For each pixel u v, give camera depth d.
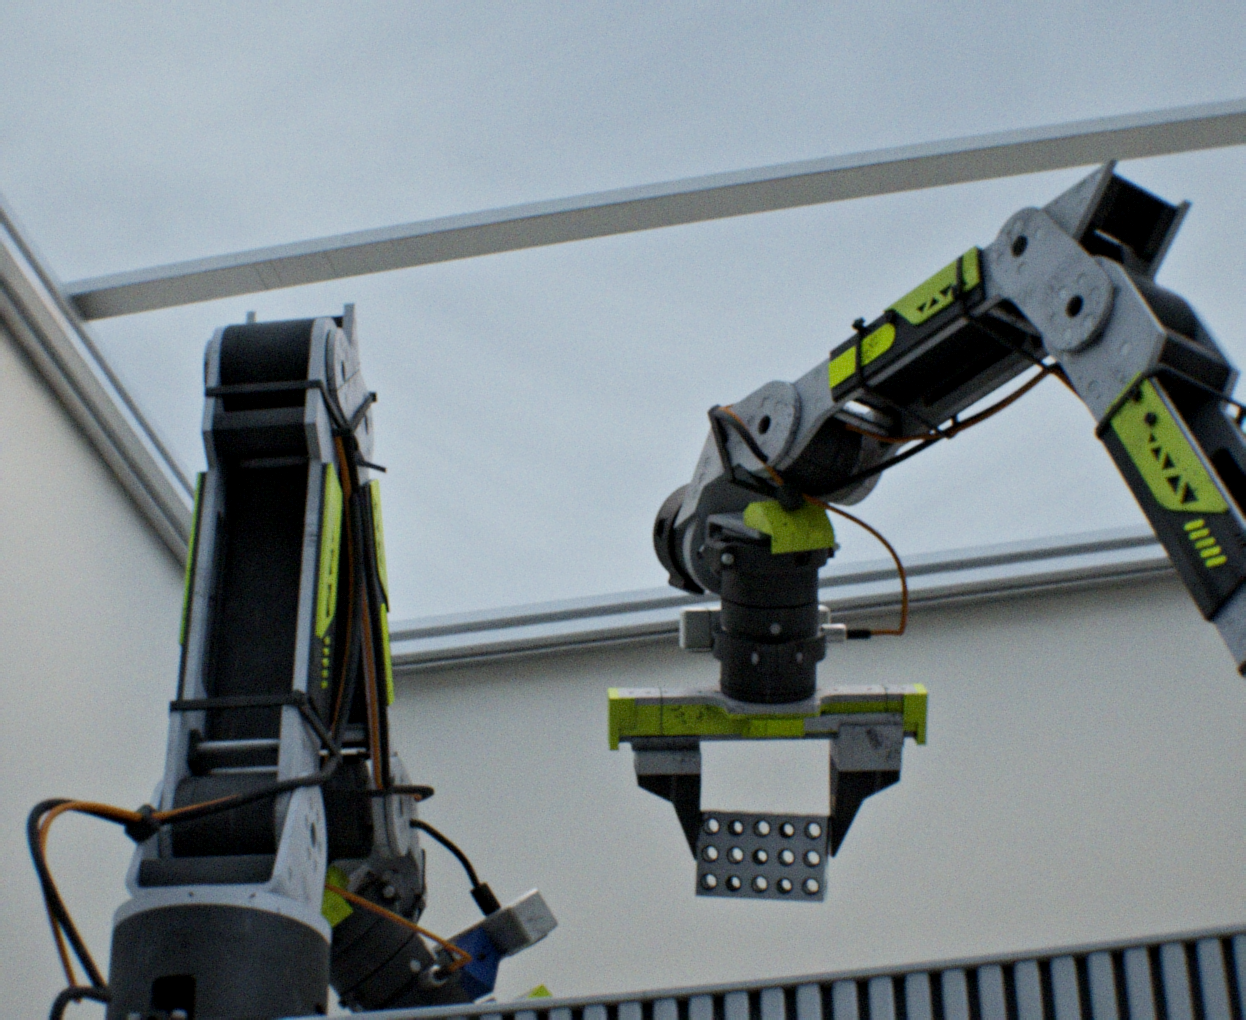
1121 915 1.863
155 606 1.899
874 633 1.297
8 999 1.521
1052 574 2.006
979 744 1.977
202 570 1.063
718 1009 0.763
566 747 2.070
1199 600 0.947
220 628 1.074
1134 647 1.990
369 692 1.157
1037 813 1.930
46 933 1.598
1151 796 1.912
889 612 2.060
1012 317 1.161
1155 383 1.018
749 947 1.927
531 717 2.095
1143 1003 0.726
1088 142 1.569
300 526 1.110
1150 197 1.107
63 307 1.692
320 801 1.011
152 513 1.898
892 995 0.750
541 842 2.026
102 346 1.752
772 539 1.248
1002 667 2.010
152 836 0.959
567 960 1.960
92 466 1.803
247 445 1.094
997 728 1.981
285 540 1.106
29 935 1.570
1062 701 1.979
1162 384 1.080
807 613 1.277
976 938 1.884
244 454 1.139
